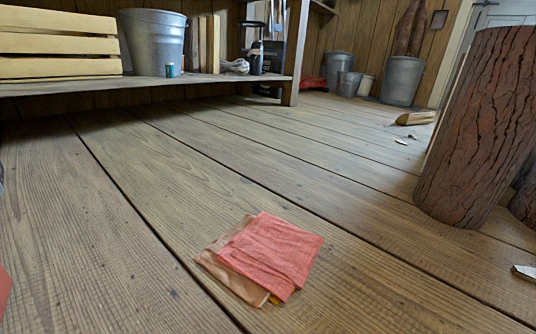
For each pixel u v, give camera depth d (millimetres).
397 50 2262
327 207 504
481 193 415
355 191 576
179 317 262
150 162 632
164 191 509
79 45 668
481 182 408
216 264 335
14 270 288
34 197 439
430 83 2250
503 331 263
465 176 421
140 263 327
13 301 251
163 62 907
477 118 388
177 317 262
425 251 392
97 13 982
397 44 2273
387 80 2164
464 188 428
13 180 487
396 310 288
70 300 262
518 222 491
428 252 390
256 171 635
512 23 1711
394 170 718
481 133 387
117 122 953
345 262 363
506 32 332
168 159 659
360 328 265
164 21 829
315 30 2401
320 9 2149
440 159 464
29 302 253
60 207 420
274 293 291
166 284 301
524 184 515
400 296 308
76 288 278
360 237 423
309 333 258
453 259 376
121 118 1013
